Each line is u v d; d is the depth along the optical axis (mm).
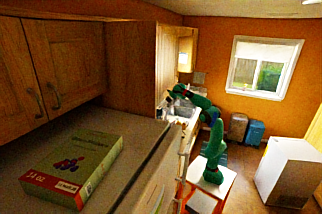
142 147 653
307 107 2836
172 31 1714
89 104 1006
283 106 2991
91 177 440
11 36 435
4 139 463
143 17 1723
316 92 2696
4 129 459
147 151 632
